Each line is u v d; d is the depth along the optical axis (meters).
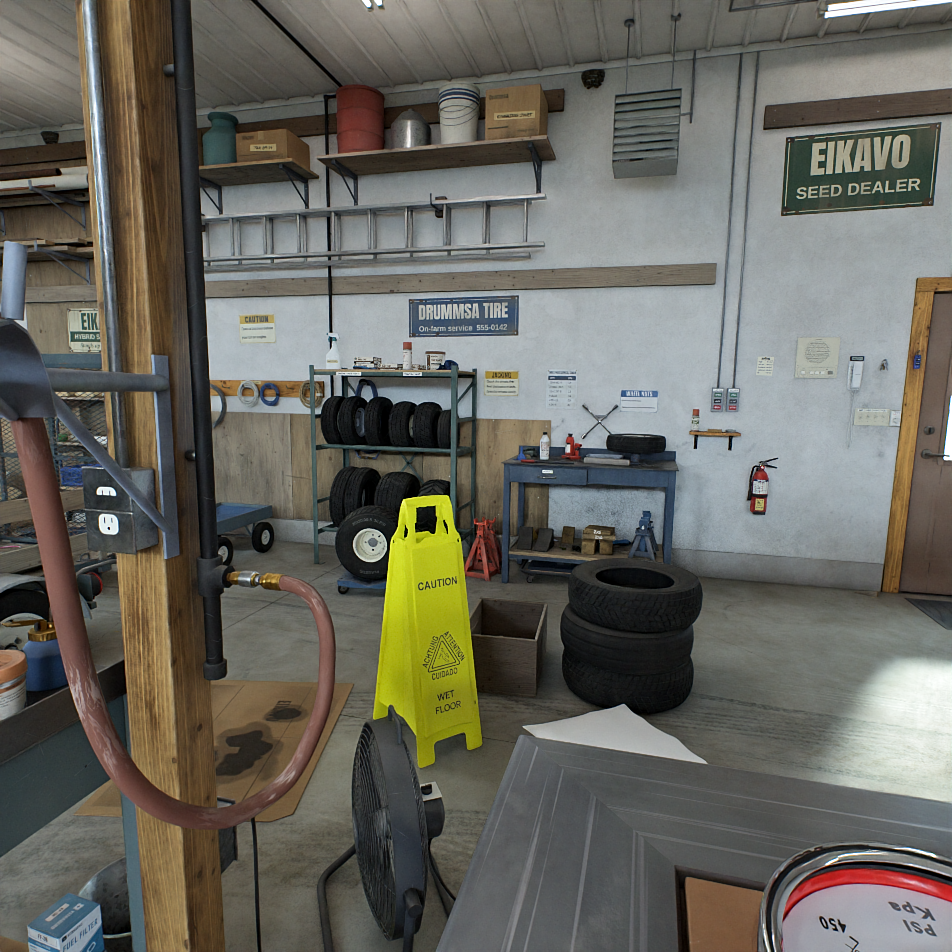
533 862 0.155
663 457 4.606
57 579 0.562
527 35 4.042
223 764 2.257
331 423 4.746
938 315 4.087
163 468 0.915
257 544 5.070
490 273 4.757
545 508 4.934
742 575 4.604
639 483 4.119
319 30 4.053
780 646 3.405
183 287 0.942
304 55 4.360
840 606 4.068
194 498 0.989
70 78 4.737
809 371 4.308
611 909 0.141
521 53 4.292
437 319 4.950
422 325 4.989
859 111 4.004
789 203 4.208
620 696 2.639
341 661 3.135
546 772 0.191
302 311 5.245
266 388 5.332
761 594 4.289
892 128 4.000
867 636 3.566
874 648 3.397
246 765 2.253
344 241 5.063
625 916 0.139
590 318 4.651
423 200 4.849
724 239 4.344
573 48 4.220
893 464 4.270
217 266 5.216
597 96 4.425
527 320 4.773
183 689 0.987
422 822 1.509
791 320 4.307
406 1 3.737
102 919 1.446
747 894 0.146
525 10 3.807
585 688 2.726
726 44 4.144
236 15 3.903
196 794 1.030
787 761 2.335
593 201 4.530
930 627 3.720
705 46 4.171
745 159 4.242
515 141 4.232
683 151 4.333
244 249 5.303
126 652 0.976
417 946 1.535
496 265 4.775
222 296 5.378
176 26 0.860
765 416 4.435
